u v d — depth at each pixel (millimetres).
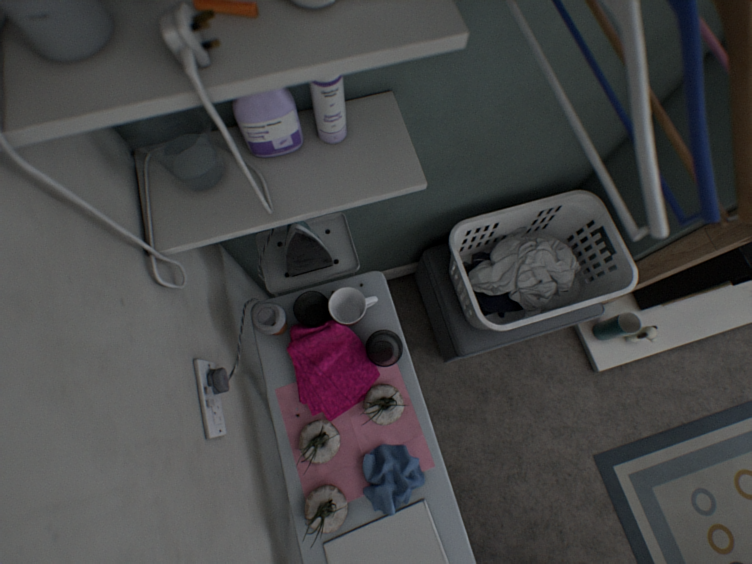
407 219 1390
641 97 334
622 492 1710
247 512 796
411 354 1879
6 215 385
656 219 352
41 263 414
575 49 819
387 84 759
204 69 400
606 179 400
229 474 758
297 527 879
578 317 1549
